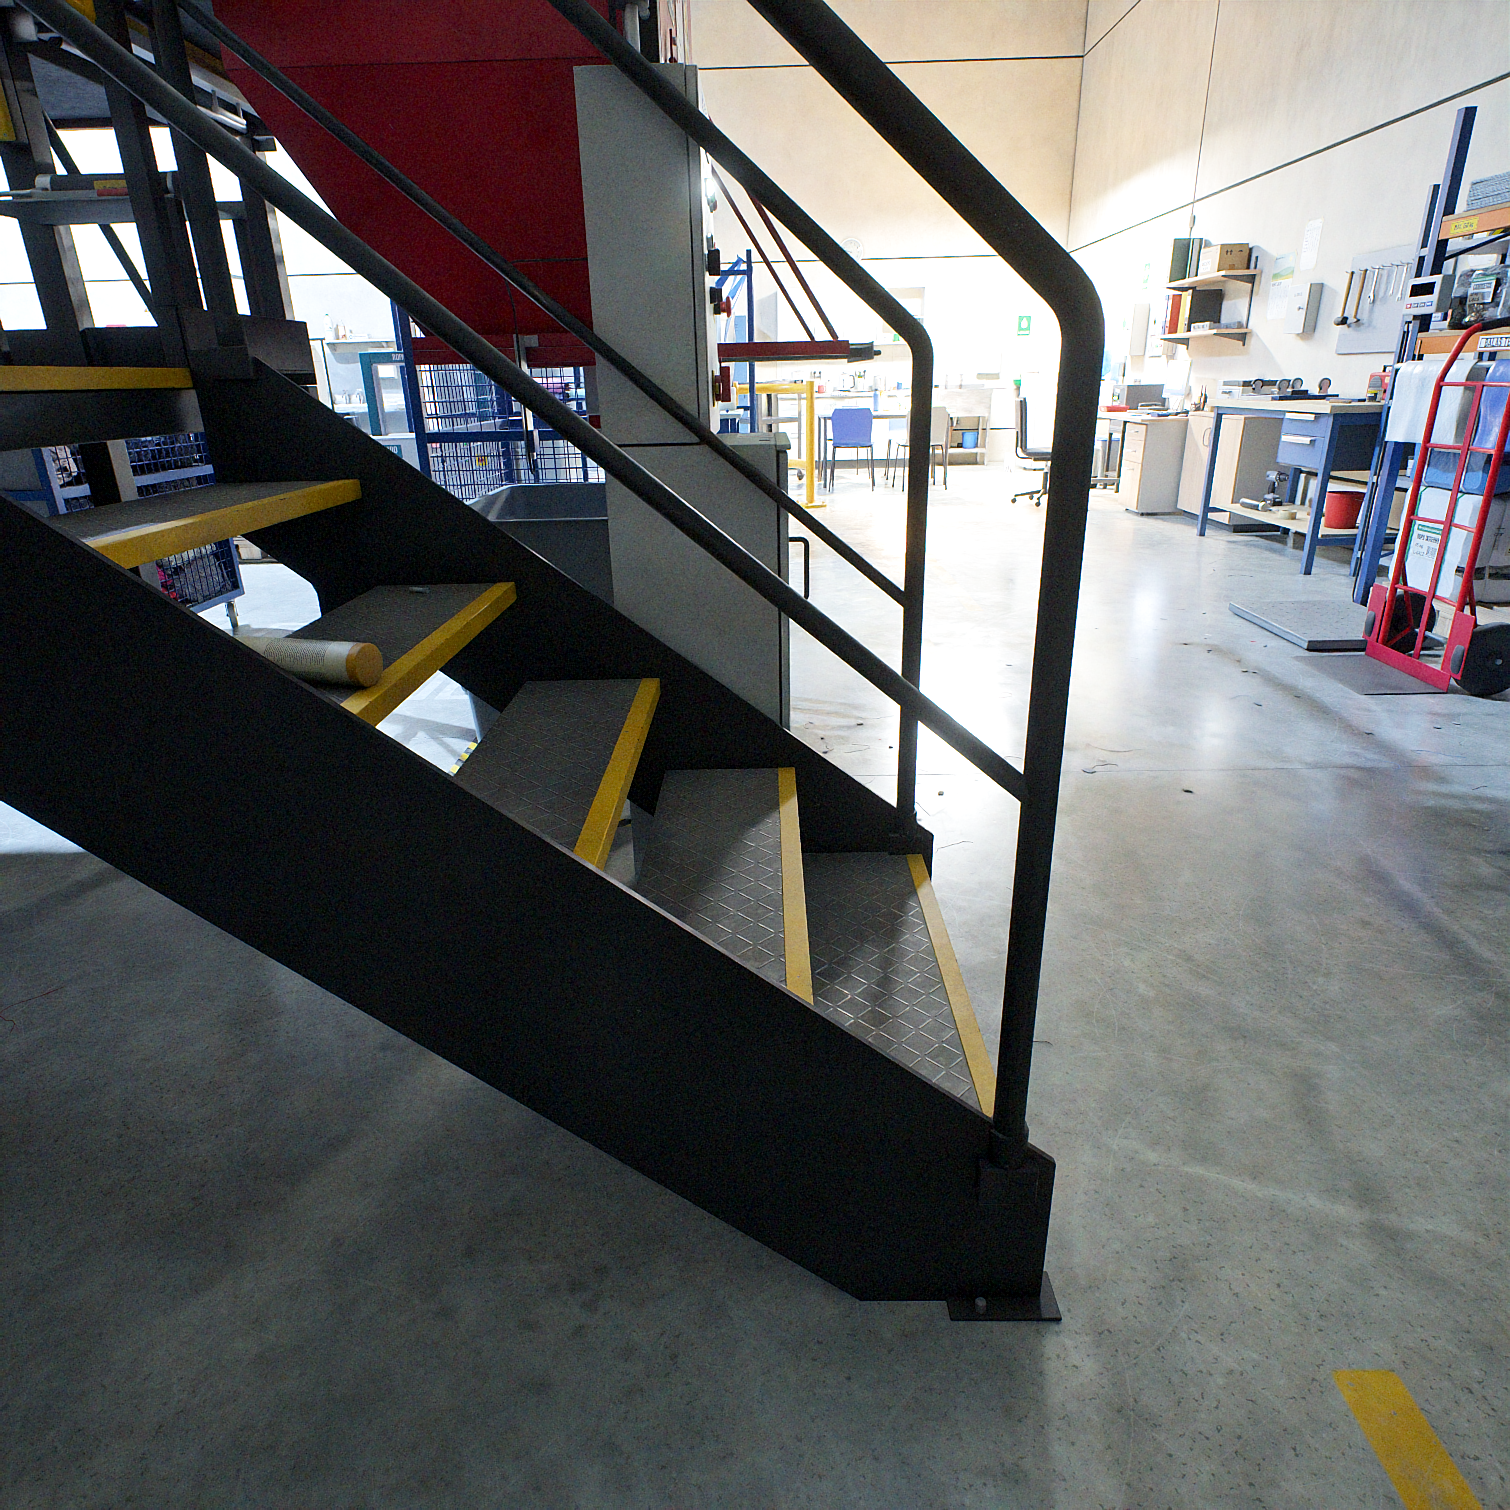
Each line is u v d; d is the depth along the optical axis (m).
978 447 12.312
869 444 9.679
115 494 2.250
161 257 1.625
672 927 1.040
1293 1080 1.605
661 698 1.880
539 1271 1.295
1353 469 5.246
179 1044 1.764
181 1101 1.622
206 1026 1.812
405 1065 1.694
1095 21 10.530
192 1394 1.148
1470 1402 1.103
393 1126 1.555
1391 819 2.507
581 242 2.148
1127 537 6.751
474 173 2.065
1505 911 2.078
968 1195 1.174
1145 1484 1.030
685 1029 1.089
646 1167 1.164
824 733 3.211
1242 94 7.358
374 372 6.344
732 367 7.793
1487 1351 1.159
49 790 0.990
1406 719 3.201
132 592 0.912
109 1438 1.102
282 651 1.188
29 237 2.055
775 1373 1.155
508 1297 1.259
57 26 0.744
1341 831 2.450
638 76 1.494
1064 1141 1.490
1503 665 3.366
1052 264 0.788
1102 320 0.807
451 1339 1.206
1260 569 5.590
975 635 4.352
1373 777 2.762
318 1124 1.564
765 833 1.653
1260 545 6.327
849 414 9.518
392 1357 1.186
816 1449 1.072
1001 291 11.827
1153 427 7.447
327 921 1.043
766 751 1.918
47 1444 1.097
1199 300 7.709
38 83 2.544
